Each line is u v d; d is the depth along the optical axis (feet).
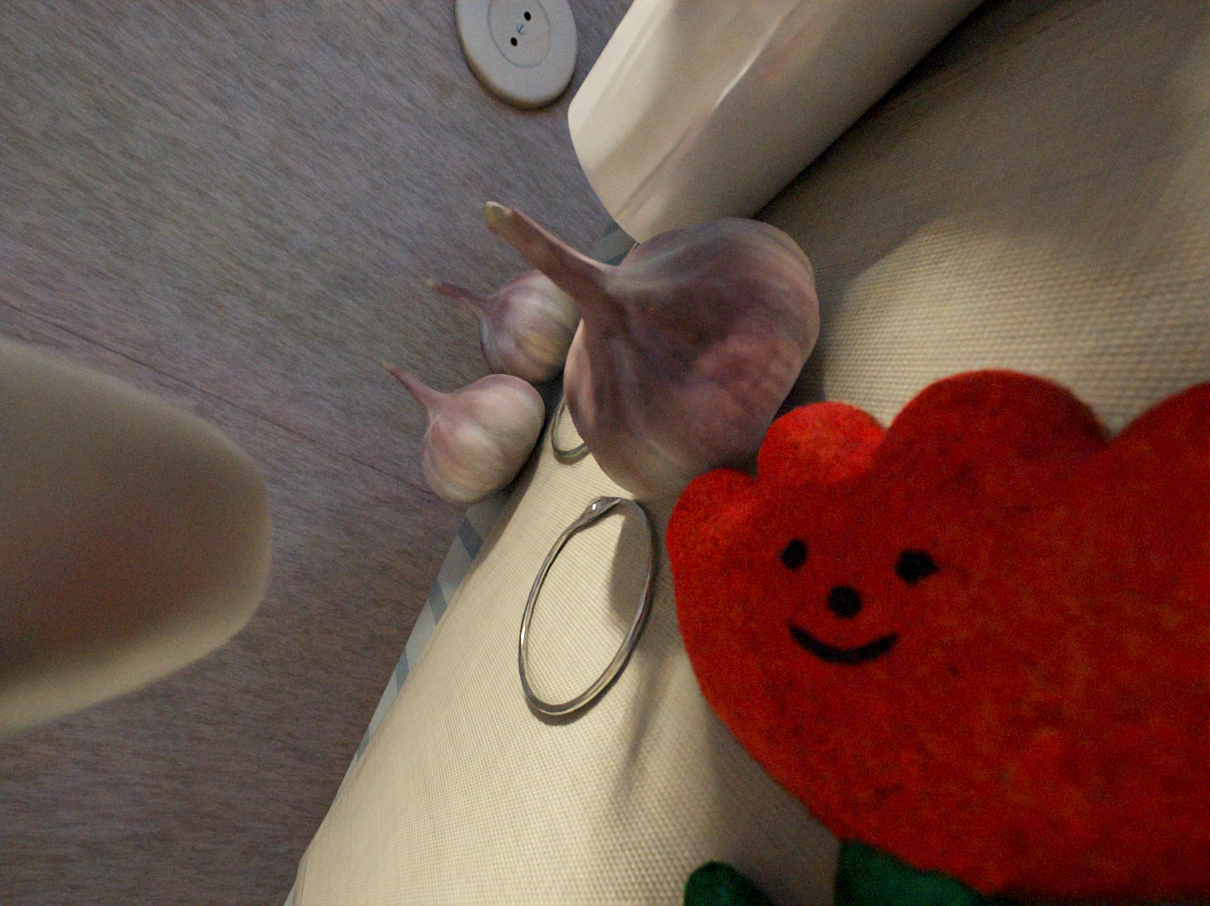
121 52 0.986
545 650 0.461
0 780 1.081
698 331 0.288
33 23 0.947
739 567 0.221
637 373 0.296
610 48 0.452
